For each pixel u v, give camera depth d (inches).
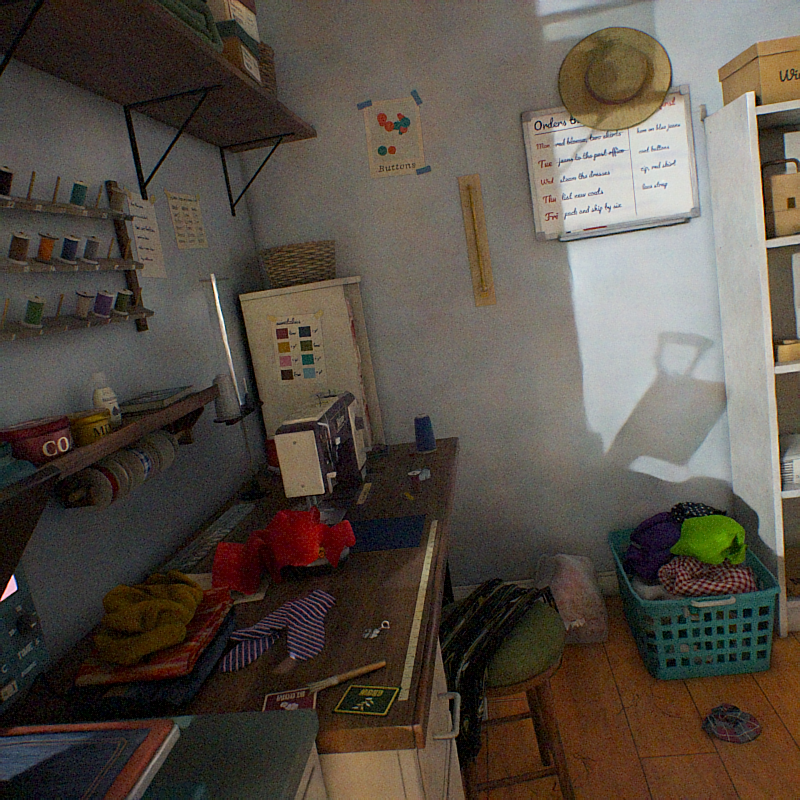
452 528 101.30
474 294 94.11
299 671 37.90
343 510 63.94
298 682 36.84
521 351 95.08
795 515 93.64
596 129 88.07
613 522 98.36
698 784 62.70
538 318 93.94
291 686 36.56
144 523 57.52
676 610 75.81
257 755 28.96
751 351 80.48
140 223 63.64
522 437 97.44
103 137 58.99
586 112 86.96
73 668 42.04
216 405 67.85
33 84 49.90
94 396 49.27
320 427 57.44
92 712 35.94
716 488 95.72
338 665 37.90
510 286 93.53
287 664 38.82
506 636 56.34
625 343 93.27
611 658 84.58
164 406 53.71
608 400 95.04
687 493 96.32
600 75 82.81
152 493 59.50
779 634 82.93
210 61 55.37
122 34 47.00
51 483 24.16
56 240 50.48
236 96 66.23
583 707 76.33
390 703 33.65
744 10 83.61
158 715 35.71
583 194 89.83
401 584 46.69
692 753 66.66
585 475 97.48
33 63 49.26
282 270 85.40
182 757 29.55
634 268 91.22
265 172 94.24
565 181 89.76
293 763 28.13
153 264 65.18
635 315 92.39
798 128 84.16
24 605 30.98
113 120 61.07
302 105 91.94
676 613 75.92
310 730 30.55
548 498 98.76
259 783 27.23
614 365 94.01
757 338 78.09
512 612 59.86
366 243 94.59
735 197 78.72
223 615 42.78
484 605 62.16
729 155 78.66
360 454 71.04
